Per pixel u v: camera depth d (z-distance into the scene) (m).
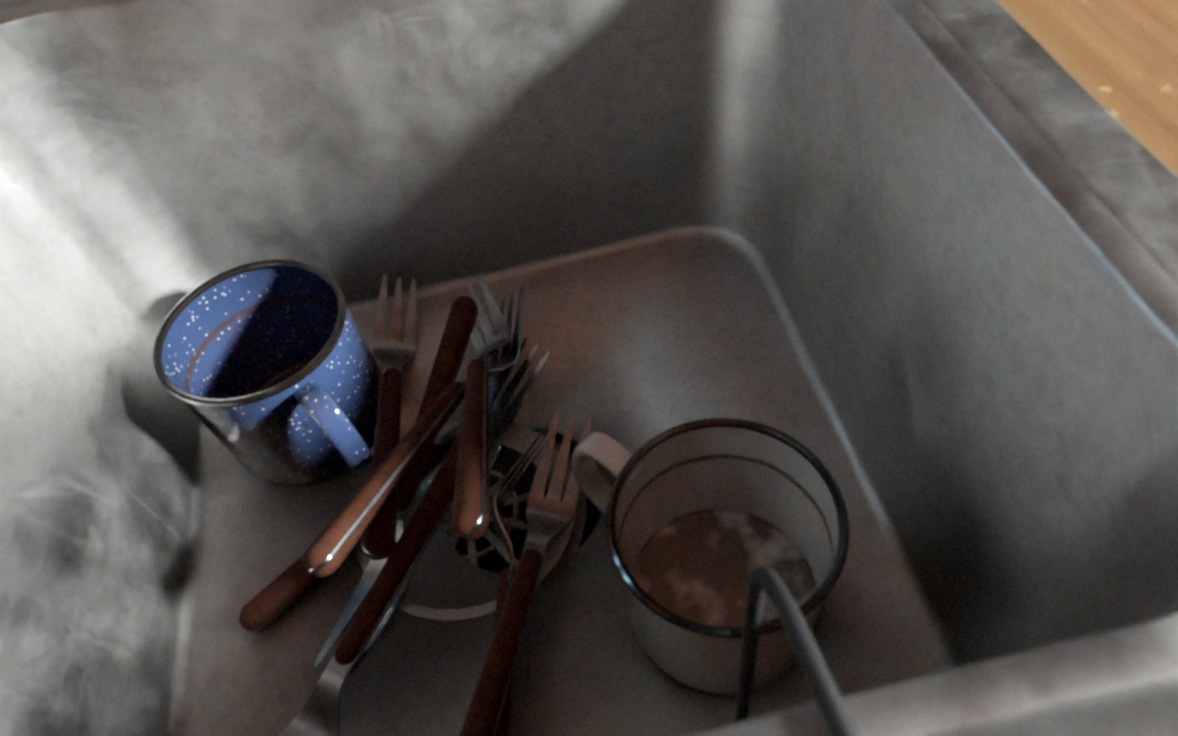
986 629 0.316
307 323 0.459
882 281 0.345
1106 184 0.236
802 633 0.167
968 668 0.163
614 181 0.479
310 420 0.396
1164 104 0.257
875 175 0.333
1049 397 0.252
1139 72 0.267
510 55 0.411
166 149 0.412
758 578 0.186
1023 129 0.253
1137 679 0.159
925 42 0.284
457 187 0.460
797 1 0.376
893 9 0.299
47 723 0.302
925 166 0.295
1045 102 0.259
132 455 0.392
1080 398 0.239
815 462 0.318
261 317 0.448
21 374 0.336
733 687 0.336
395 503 0.376
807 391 0.435
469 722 0.321
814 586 0.369
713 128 0.460
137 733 0.345
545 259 0.510
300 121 0.415
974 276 0.279
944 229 0.291
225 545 0.419
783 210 0.442
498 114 0.433
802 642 0.166
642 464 0.336
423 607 0.387
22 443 0.326
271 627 0.390
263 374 0.471
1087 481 0.243
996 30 0.284
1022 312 0.257
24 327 0.346
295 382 0.373
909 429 0.347
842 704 0.157
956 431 0.310
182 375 0.411
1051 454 0.257
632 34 0.416
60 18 0.362
